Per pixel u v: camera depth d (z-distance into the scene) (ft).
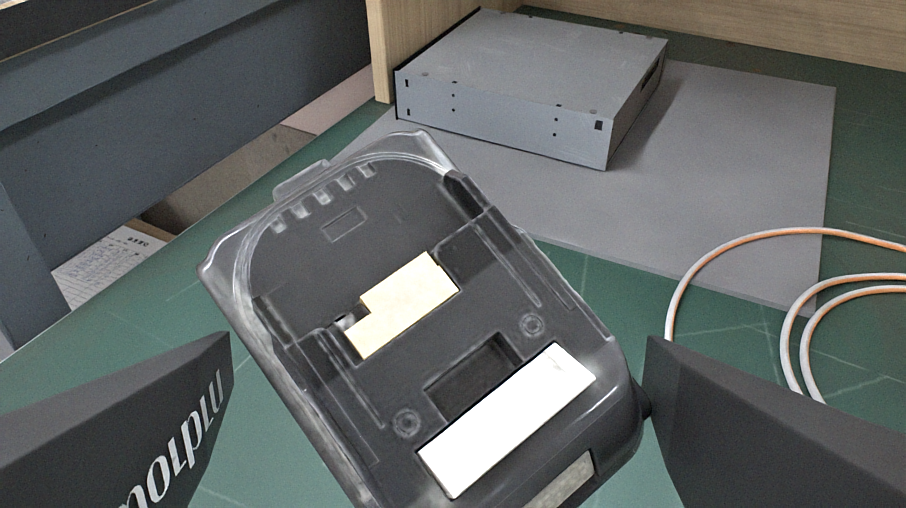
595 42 1.685
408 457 0.284
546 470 0.293
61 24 1.117
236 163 4.204
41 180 1.404
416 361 0.299
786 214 1.331
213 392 0.331
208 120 1.755
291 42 1.938
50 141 1.394
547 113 1.444
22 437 0.218
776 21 1.934
